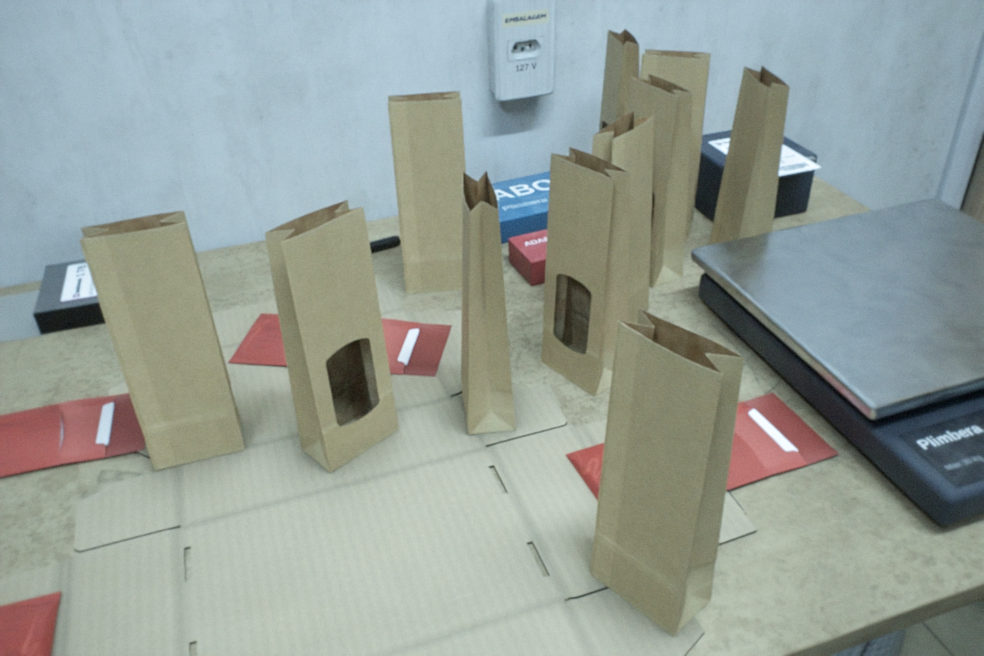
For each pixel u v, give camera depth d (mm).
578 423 713
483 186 644
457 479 658
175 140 922
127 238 578
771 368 767
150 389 640
